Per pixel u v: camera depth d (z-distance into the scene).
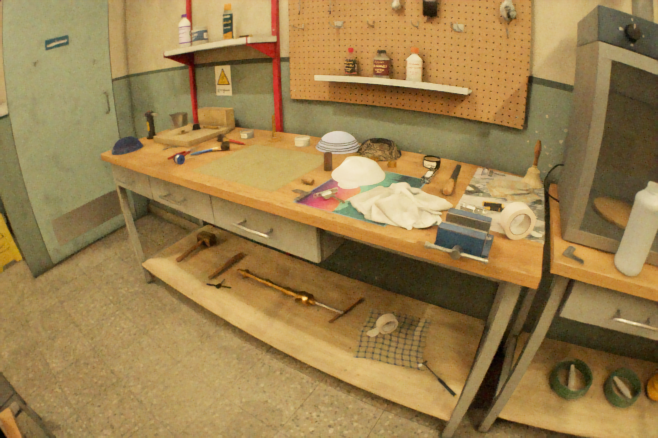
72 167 2.021
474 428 1.102
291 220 0.969
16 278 1.806
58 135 1.851
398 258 1.617
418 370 1.226
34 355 1.248
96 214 2.295
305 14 1.316
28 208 1.738
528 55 0.957
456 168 1.171
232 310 1.536
